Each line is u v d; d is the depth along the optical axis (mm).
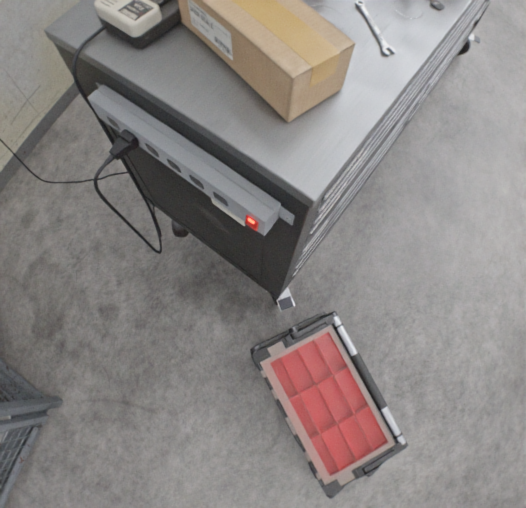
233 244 1043
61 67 1557
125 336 1437
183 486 1283
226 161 587
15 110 1444
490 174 1680
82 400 1360
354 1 612
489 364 1429
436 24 604
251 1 475
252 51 469
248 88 545
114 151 630
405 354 1440
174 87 544
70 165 1644
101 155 1660
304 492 1287
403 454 1329
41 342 1417
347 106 540
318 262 1538
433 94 1804
